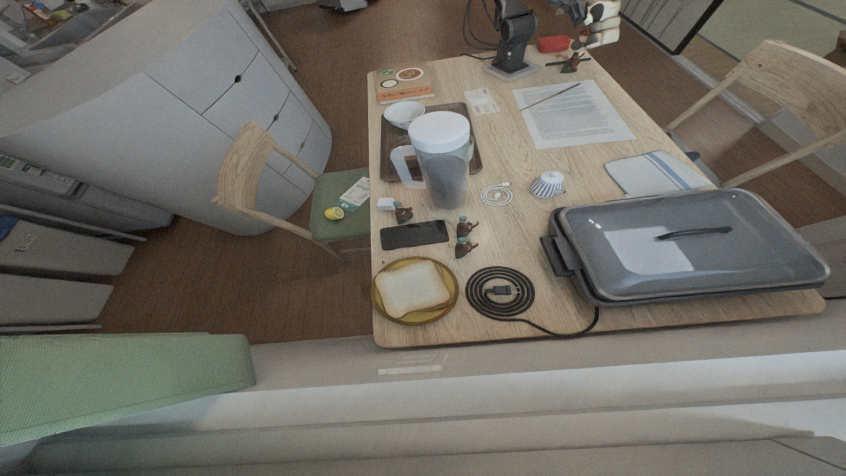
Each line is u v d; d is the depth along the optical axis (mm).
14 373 153
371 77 931
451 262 524
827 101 599
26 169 1036
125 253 1480
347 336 1117
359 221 905
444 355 335
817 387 202
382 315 468
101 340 198
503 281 491
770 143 1352
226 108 990
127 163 828
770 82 687
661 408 190
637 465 154
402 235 562
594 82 760
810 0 1966
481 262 516
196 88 883
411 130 378
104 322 1301
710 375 214
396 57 2312
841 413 175
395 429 202
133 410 187
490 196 596
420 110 724
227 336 294
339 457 195
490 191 604
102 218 1366
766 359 215
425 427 200
